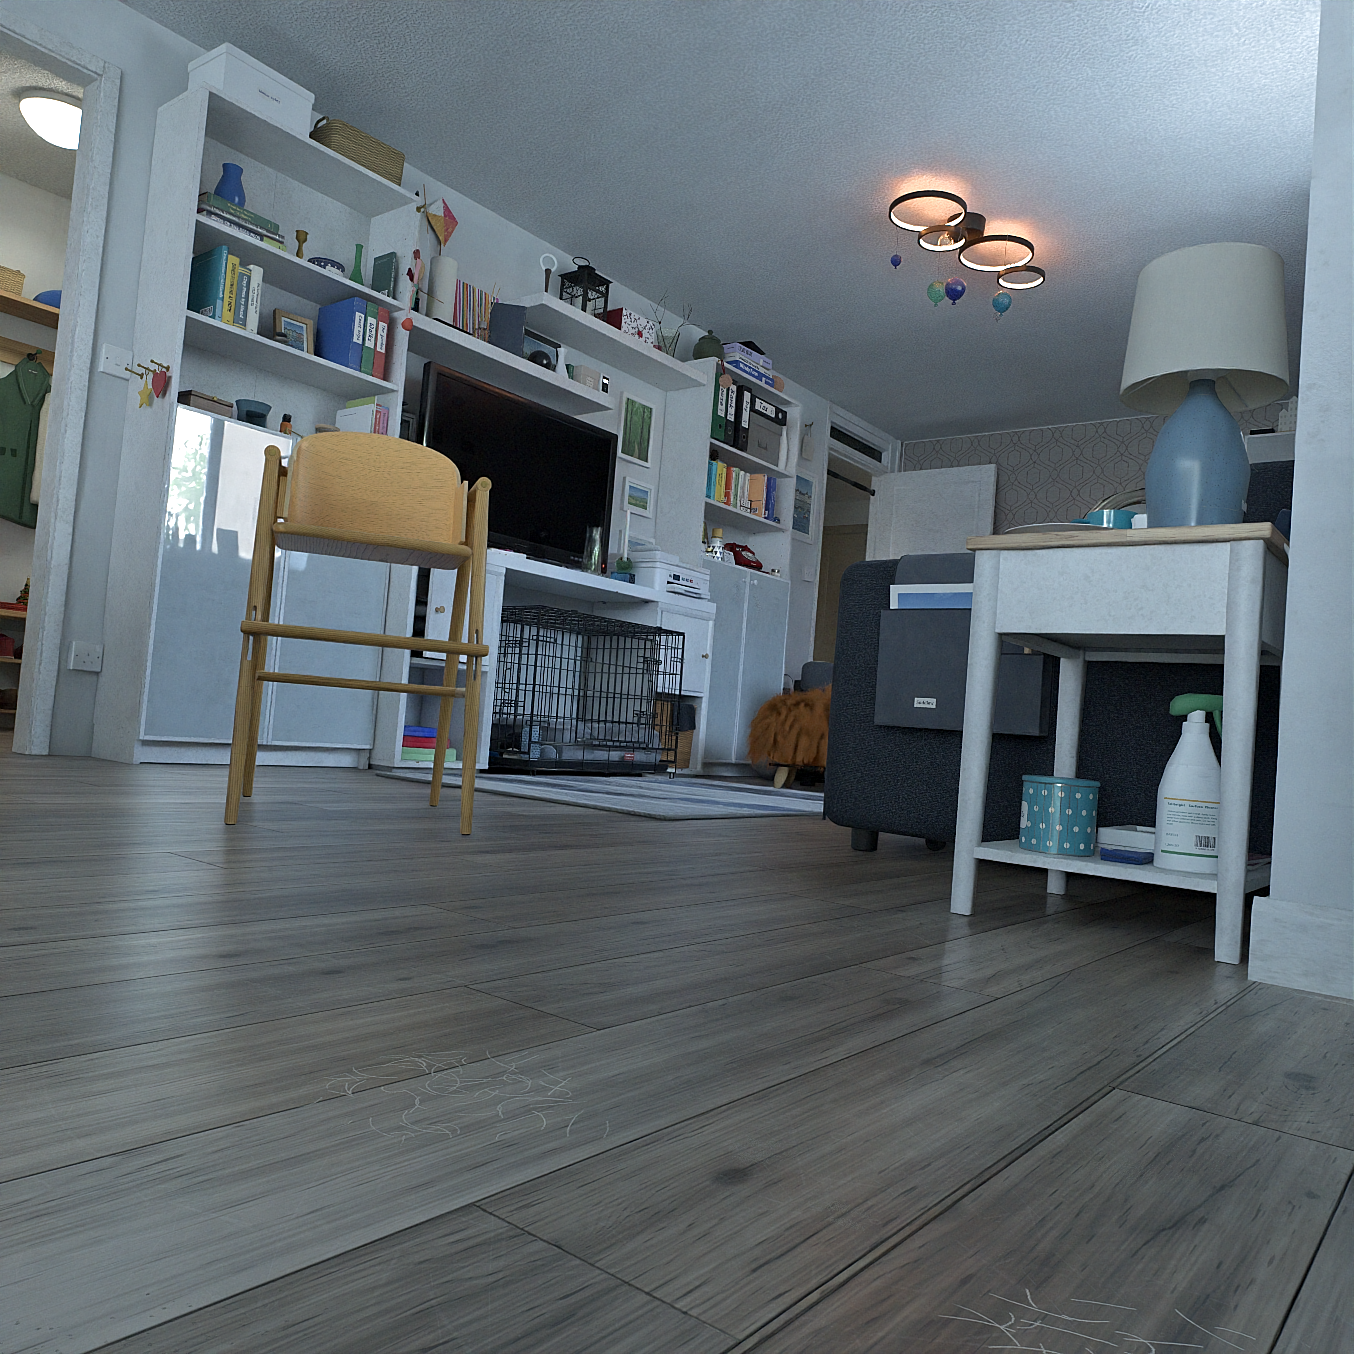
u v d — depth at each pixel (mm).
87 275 3196
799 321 5333
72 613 3214
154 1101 617
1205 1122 730
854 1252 504
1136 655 1818
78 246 3200
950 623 2105
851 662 2302
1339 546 1236
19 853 1419
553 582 4336
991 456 6913
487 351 4099
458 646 2046
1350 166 1262
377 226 3921
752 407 5404
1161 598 1418
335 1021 798
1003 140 3608
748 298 5101
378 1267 456
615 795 3242
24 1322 398
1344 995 1184
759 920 1370
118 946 969
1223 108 3335
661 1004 922
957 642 2094
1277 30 2966
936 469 6913
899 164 3811
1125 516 1758
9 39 3049
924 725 2127
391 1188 531
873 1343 429
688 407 5250
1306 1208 599
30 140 4147
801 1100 708
